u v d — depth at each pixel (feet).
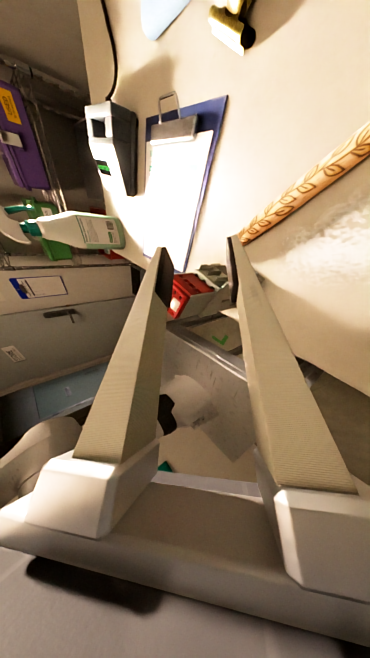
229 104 0.557
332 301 0.558
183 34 0.575
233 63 0.510
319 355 0.654
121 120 0.826
